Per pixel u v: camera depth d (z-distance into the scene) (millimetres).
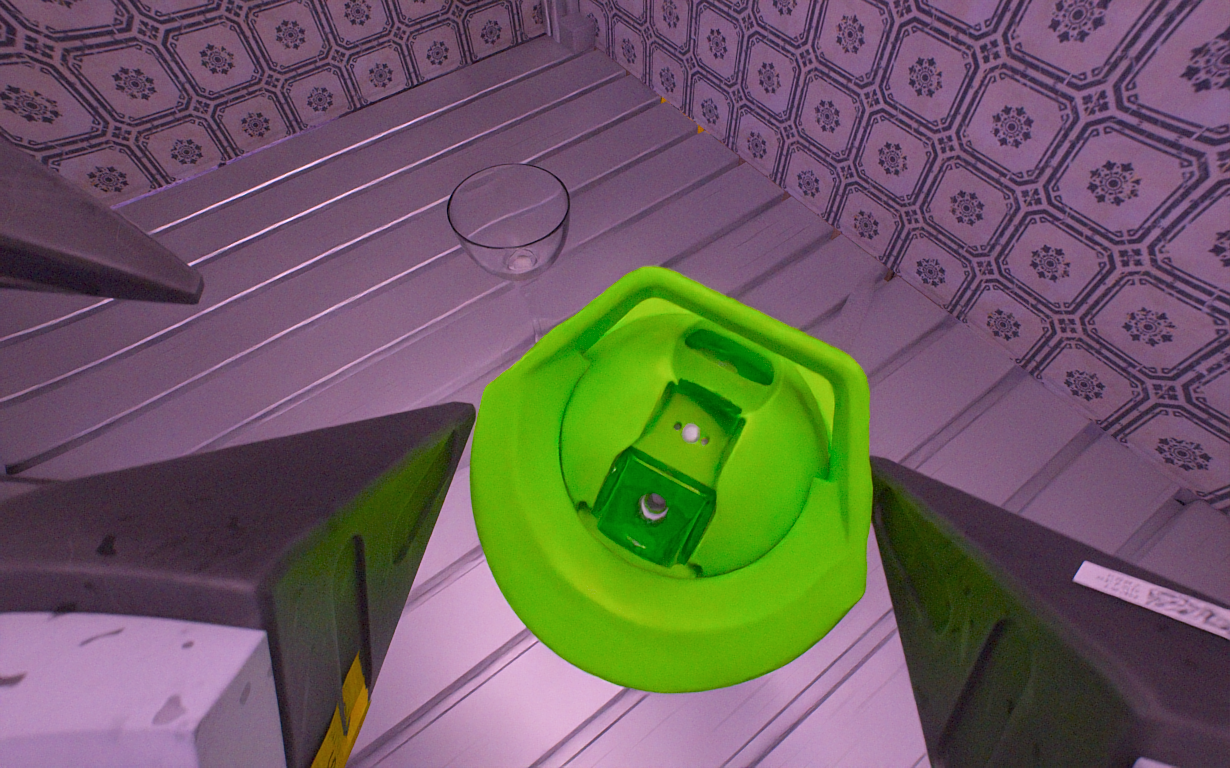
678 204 559
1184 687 50
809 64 473
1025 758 59
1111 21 316
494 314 494
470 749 335
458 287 510
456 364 469
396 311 497
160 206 567
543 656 359
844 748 333
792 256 527
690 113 620
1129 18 311
